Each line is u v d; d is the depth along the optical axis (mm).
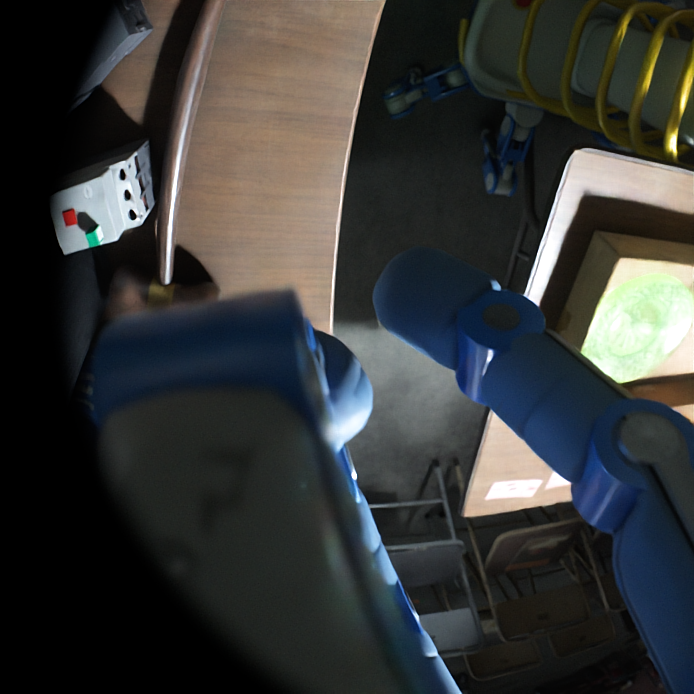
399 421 1670
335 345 71
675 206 686
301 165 293
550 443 73
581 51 946
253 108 256
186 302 258
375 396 1560
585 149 575
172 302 250
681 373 906
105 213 175
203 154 250
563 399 74
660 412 75
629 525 62
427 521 2094
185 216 261
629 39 818
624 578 57
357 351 1437
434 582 1573
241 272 305
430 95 920
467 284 88
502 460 820
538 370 78
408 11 1008
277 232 307
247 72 241
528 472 876
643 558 56
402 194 1256
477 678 1845
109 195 176
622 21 720
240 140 261
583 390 76
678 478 64
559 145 1397
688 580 51
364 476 1741
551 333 87
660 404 76
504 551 1628
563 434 72
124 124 202
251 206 287
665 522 58
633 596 54
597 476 67
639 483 63
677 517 58
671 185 662
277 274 322
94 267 208
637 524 60
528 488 908
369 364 1483
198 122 237
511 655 2040
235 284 307
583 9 769
